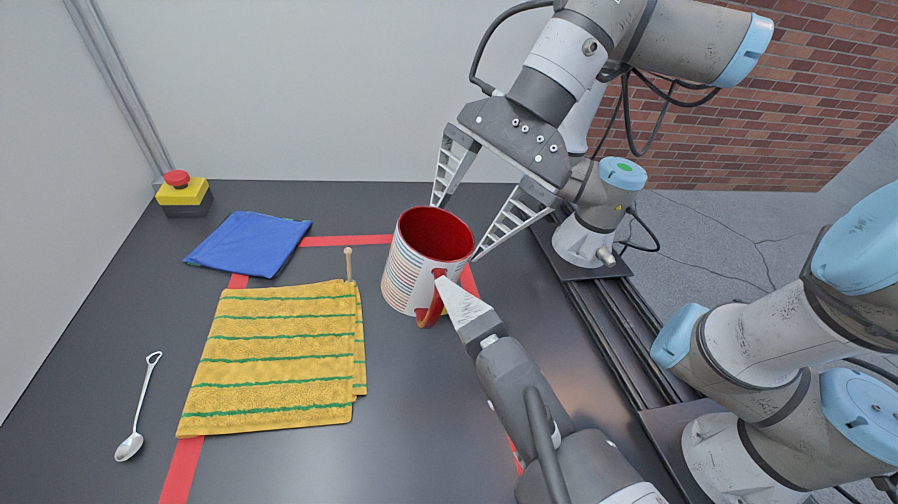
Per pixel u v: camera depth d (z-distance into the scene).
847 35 2.142
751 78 2.223
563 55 0.280
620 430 0.505
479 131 0.338
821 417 0.332
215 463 0.402
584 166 0.630
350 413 0.457
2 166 0.413
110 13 0.552
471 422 0.481
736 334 0.323
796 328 0.261
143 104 0.643
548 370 0.559
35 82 0.460
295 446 0.427
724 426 0.439
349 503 0.394
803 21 2.018
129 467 0.387
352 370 0.492
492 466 0.445
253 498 0.384
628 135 0.442
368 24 0.637
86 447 0.395
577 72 0.285
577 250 0.715
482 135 0.337
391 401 0.485
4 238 0.411
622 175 0.597
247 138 0.735
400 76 0.713
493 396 0.167
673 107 2.261
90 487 0.370
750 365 0.321
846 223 0.222
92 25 0.536
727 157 2.689
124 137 0.631
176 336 0.505
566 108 0.305
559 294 0.687
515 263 0.734
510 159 0.336
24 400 0.418
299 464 0.414
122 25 0.565
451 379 0.522
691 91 2.202
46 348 0.458
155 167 0.708
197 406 0.422
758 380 0.326
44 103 0.472
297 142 0.764
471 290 0.659
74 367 0.454
